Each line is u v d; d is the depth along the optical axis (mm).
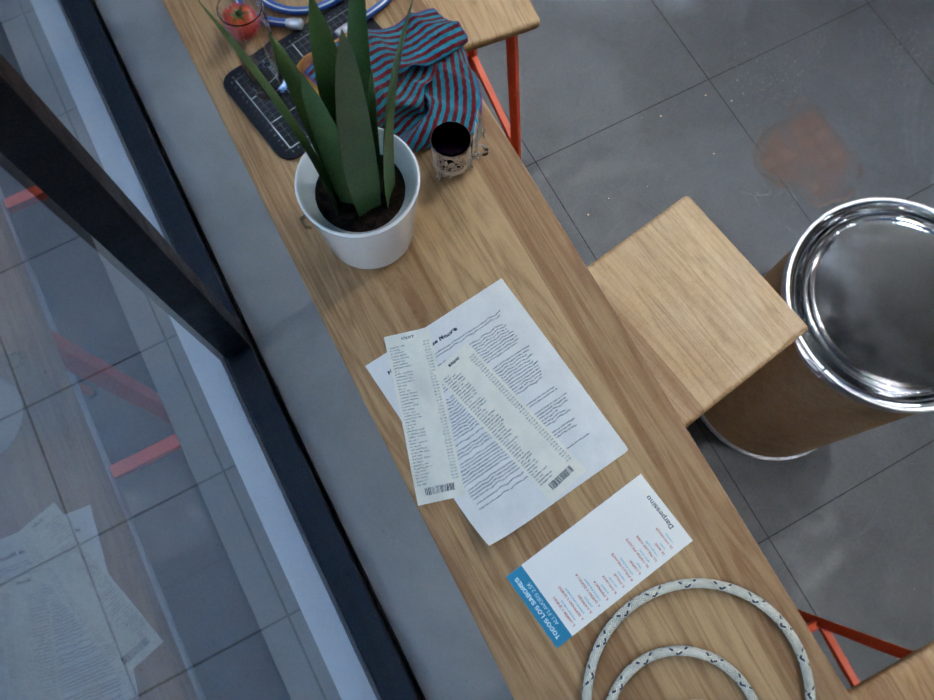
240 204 1533
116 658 1874
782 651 910
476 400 992
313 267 1044
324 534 1326
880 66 2346
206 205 1533
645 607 924
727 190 2228
